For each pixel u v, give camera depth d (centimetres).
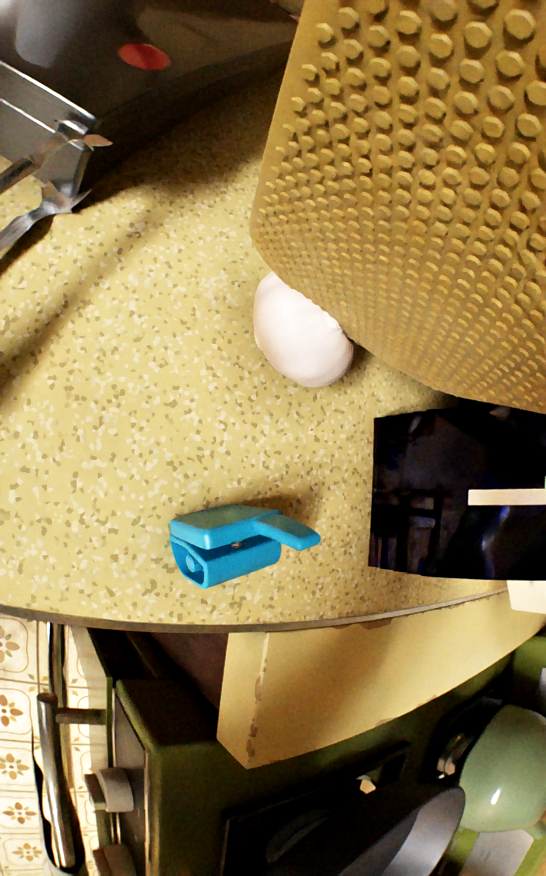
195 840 15.8
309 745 18.1
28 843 54.3
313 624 18.8
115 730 22.4
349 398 21.6
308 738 18.1
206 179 16.8
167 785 15.9
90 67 7.8
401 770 27.6
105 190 13.5
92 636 31.8
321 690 19.0
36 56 6.5
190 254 16.2
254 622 16.8
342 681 20.0
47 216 11.9
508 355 7.6
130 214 14.3
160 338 15.2
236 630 16.2
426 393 26.6
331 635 19.6
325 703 19.1
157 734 17.9
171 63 9.9
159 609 14.2
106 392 13.7
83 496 12.9
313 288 12.9
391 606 22.9
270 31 13.8
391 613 22.7
